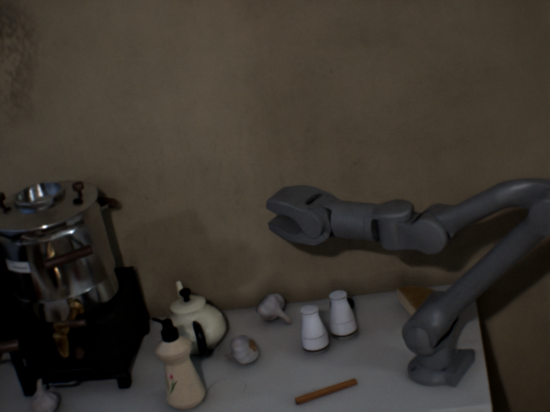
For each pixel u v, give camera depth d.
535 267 2.178
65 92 2.098
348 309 2.076
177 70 2.061
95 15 2.026
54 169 2.171
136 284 2.201
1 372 2.194
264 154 2.121
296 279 2.233
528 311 2.223
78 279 1.996
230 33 2.022
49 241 1.949
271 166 2.130
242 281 2.246
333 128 2.086
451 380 1.876
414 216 1.820
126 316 2.104
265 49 2.030
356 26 1.996
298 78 2.049
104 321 2.005
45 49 2.063
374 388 1.922
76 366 2.050
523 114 2.042
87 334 2.016
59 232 1.951
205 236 2.208
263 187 2.151
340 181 2.132
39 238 1.944
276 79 2.053
